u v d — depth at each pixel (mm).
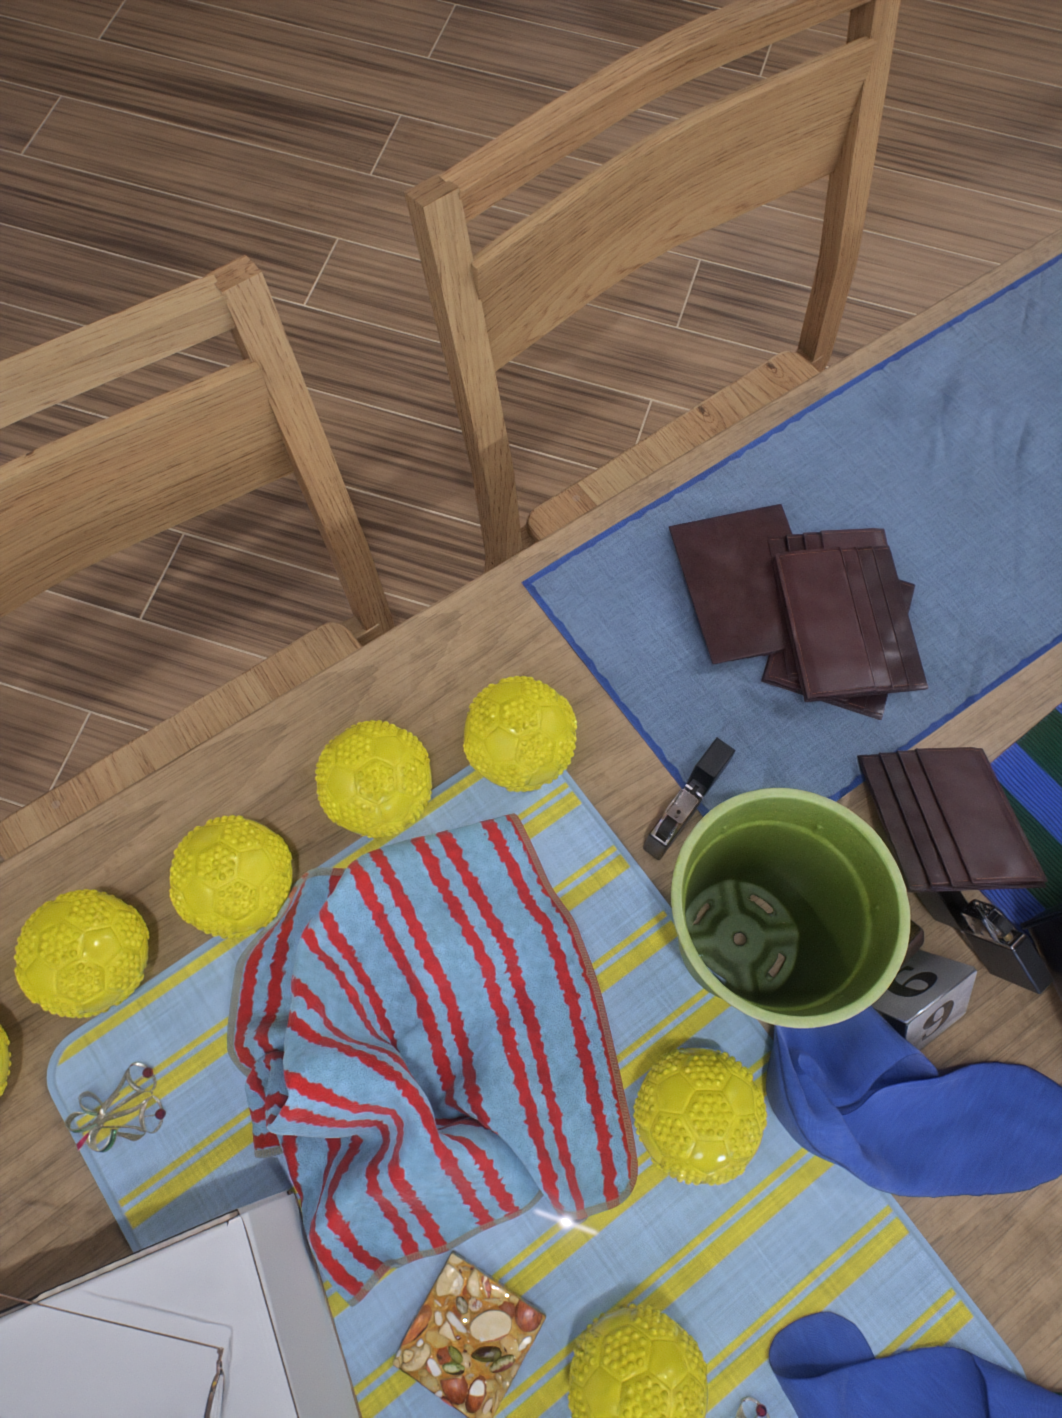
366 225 1778
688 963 573
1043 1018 598
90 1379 434
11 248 1750
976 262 1765
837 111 888
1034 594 695
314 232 1772
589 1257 549
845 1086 568
